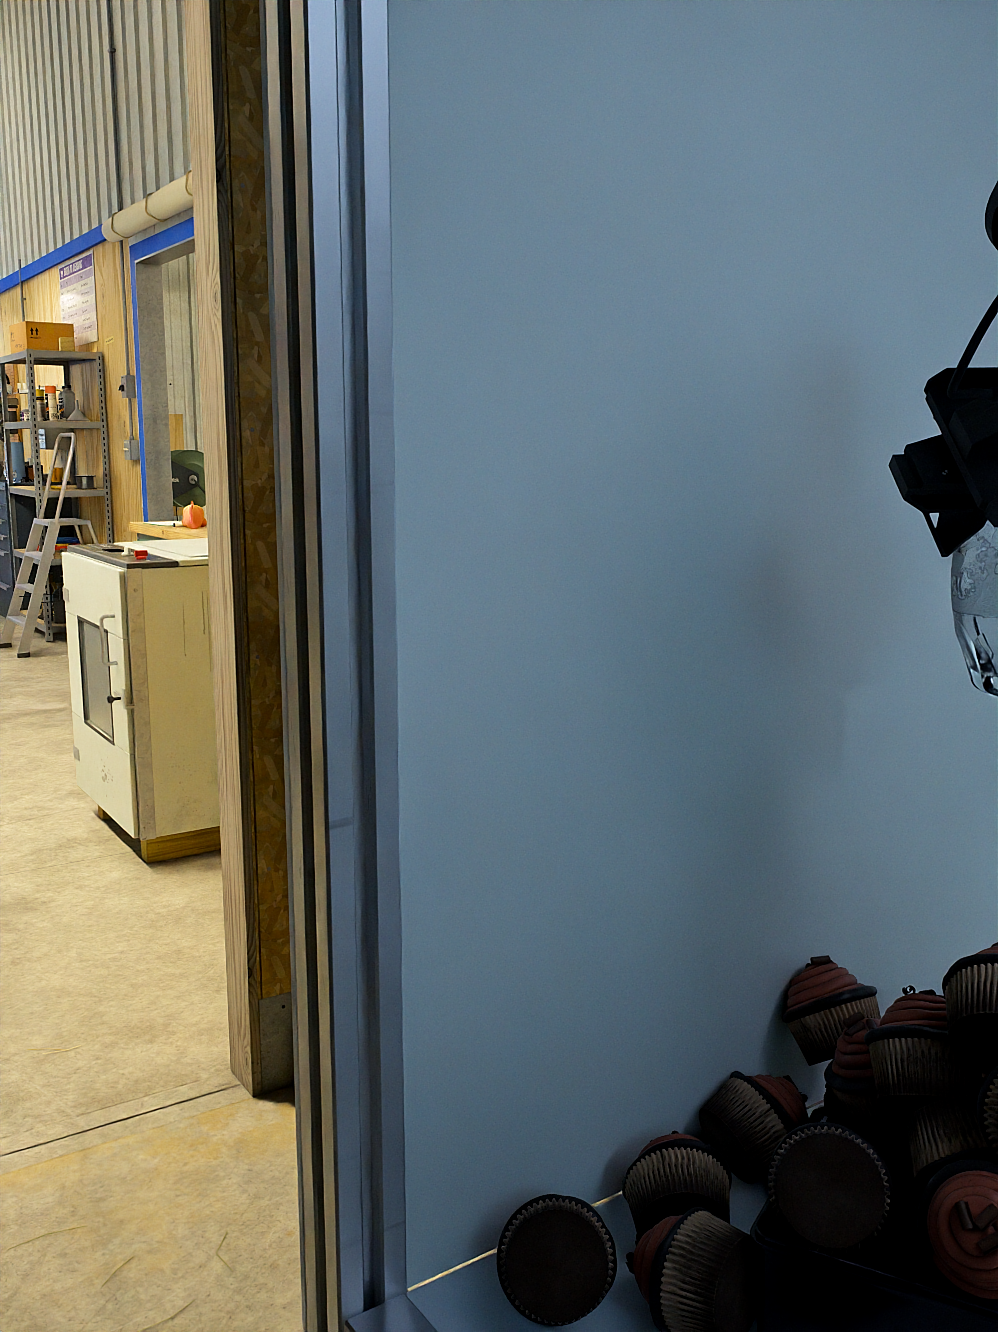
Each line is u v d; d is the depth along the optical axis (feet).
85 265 24.986
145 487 22.898
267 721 7.307
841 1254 2.036
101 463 25.528
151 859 11.888
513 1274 2.061
